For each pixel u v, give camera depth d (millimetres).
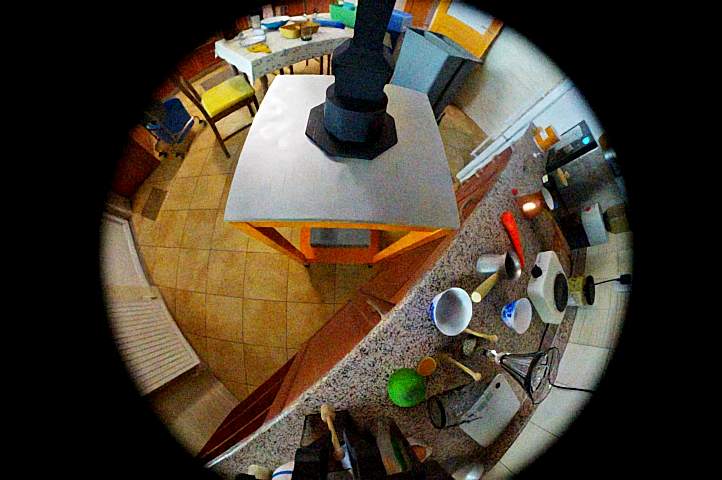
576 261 475
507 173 441
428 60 797
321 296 1125
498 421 277
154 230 907
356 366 268
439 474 58
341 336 521
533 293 343
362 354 274
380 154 330
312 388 256
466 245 351
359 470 71
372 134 311
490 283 224
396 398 209
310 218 281
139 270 783
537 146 572
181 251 954
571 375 253
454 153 1609
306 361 554
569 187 458
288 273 1108
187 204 1014
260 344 985
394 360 281
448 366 297
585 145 307
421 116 382
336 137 308
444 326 280
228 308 980
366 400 258
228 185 1113
